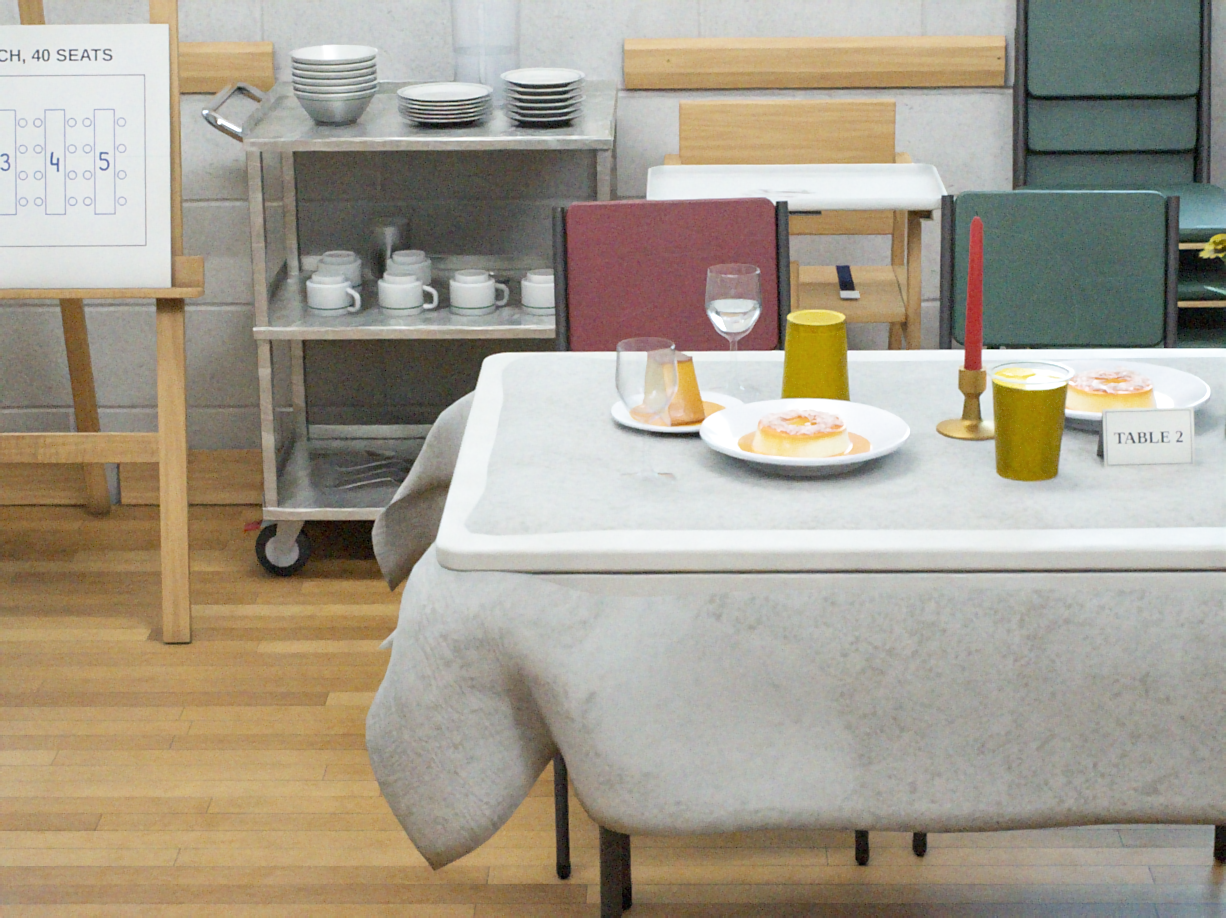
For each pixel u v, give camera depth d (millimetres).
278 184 5100
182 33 5020
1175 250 4029
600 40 5007
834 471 2996
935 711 2803
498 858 3787
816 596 2789
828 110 4769
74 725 4252
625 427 3173
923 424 3174
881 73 4994
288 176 5016
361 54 4752
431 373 5203
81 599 4789
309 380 5213
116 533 5125
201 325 5185
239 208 5116
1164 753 2816
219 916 3630
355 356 5197
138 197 4481
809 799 2827
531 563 2785
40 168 4484
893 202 4353
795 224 4831
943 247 4055
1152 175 4962
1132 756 2817
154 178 4480
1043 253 4041
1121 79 4906
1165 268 4039
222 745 4171
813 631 2787
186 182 5103
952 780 2824
